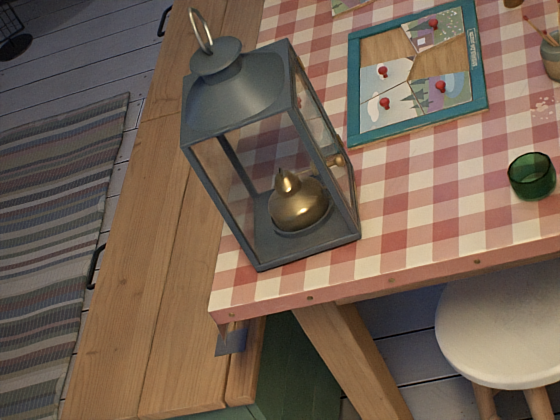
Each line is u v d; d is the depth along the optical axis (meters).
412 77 1.834
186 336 2.098
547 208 1.533
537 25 1.807
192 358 2.053
